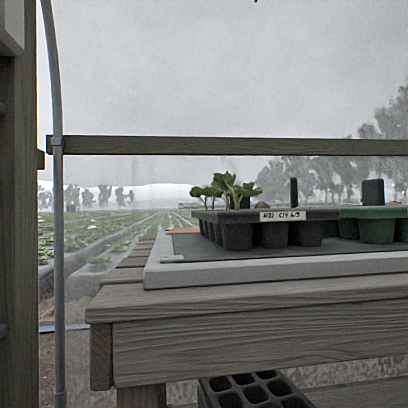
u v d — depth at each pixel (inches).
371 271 14.13
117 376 10.75
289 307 11.85
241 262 13.53
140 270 16.64
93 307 10.63
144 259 20.22
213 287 12.75
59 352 35.54
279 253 14.93
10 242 14.34
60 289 35.86
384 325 12.54
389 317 12.59
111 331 10.93
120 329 10.82
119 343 10.80
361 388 35.93
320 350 12.04
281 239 16.54
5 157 14.44
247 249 16.25
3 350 14.13
